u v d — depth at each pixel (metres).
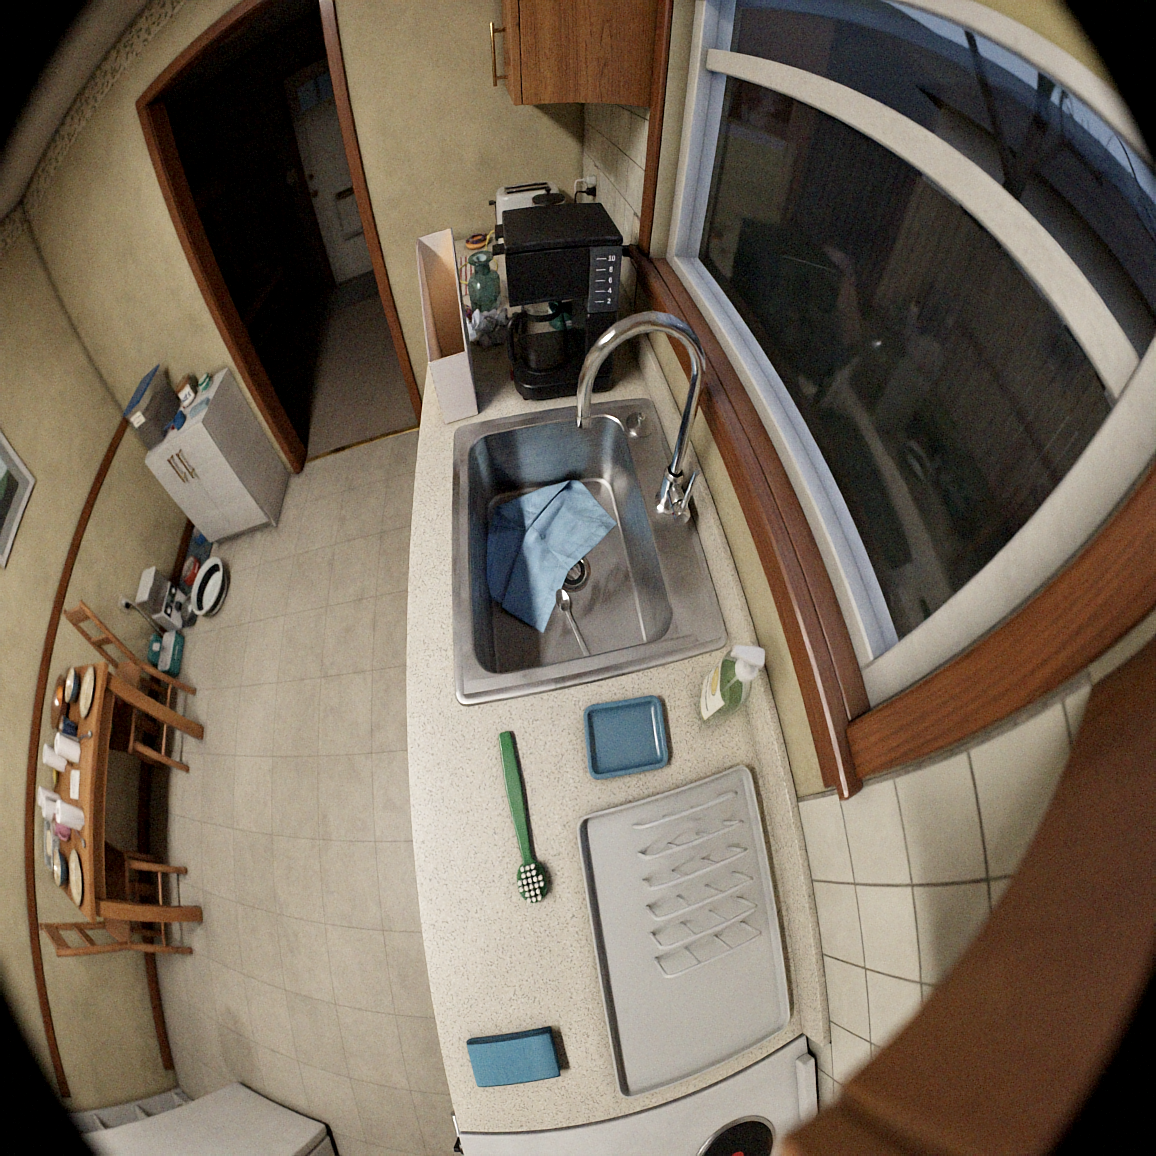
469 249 1.311
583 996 0.422
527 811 0.541
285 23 0.980
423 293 0.730
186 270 0.882
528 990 0.425
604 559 0.920
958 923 0.159
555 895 0.489
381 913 1.125
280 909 1.051
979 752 0.177
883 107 0.177
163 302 0.897
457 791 0.549
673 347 0.745
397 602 1.675
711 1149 0.273
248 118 1.468
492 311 1.035
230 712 1.387
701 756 0.576
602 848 0.515
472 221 1.321
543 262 0.640
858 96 0.199
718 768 0.567
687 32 0.401
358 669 1.536
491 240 1.344
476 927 0.463
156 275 0.786
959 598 0.236
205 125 1.205
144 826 0.980
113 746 0.792
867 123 0.207
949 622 0.250
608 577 0.901
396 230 1.250
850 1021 0.273
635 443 0.842
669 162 0.624
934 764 0.230
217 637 1.546
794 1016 0.376
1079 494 0.093
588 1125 0.320
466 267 1.230
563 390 0.884
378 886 1.170
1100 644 0.063
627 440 0.846
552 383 0.867
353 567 1.747
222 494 1.507
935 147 0.143
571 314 0.993
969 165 0.116
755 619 0.591
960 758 0.198
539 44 0.448
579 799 0.550
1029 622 0.130
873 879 0.295
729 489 0.632
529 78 0.501
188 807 1.137
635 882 0.493
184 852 1.030
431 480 0.798
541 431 0.879
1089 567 0.074
